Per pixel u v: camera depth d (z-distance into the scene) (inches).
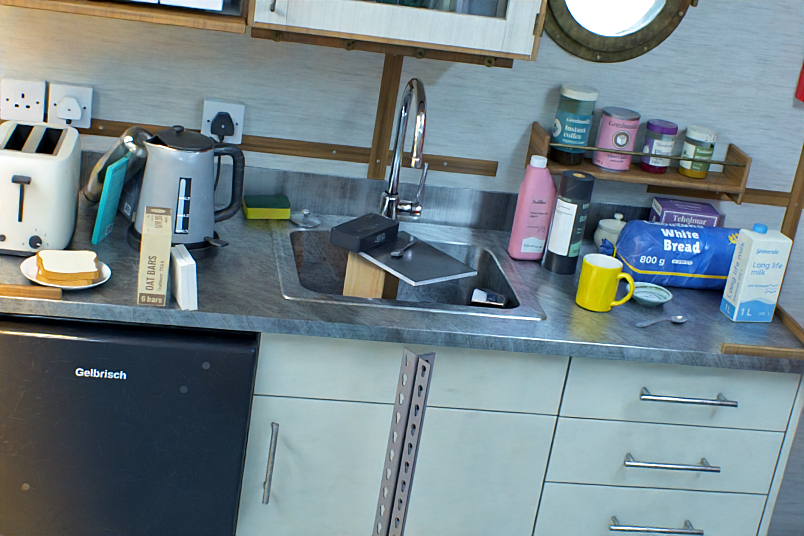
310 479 105.08
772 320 113.18
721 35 120.68
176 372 98.37
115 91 114.30
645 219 125.51
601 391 106.18
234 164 108.05
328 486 105.55
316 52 115.69
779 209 127.82
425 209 121.84
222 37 114.02
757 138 124.83
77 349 96.56
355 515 106.87
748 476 111.21
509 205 122.94
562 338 102.69
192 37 113.64
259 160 118.38
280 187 119.03
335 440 104.17
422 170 117.85
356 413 103.60
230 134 114.61
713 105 122.98
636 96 121.54
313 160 119.13
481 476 107.33
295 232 115.52
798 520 141.25
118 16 96.16
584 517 110.22
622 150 118.42
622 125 118.18
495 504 108.47
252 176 118.27
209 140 105.55
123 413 98.91
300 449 103.99
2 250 100.40
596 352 103.05
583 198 113.32
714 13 119.83
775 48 121.90
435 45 102.61
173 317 96.79
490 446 106.46
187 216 104.65
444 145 120.47
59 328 96.83
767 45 121.68
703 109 122.98
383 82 117.38
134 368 97.76
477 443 106.18
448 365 103.31
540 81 119.67
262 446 103.40
